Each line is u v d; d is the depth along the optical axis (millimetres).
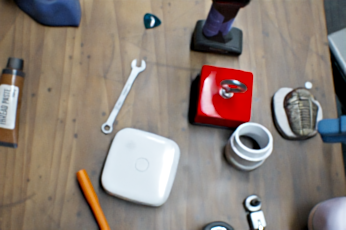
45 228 749
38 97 812
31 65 828
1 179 764
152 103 832
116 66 846
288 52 894
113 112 814
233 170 812
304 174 824
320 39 910
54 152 787
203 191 795
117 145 768
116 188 747
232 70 805
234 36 860
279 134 841
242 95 793
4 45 834
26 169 773
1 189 759
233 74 803
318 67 891
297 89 836
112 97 827
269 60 884
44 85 820
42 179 771
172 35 877
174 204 783
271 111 853
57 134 796
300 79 879
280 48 894
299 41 903
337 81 1107
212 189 798
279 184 814
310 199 812
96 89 828
